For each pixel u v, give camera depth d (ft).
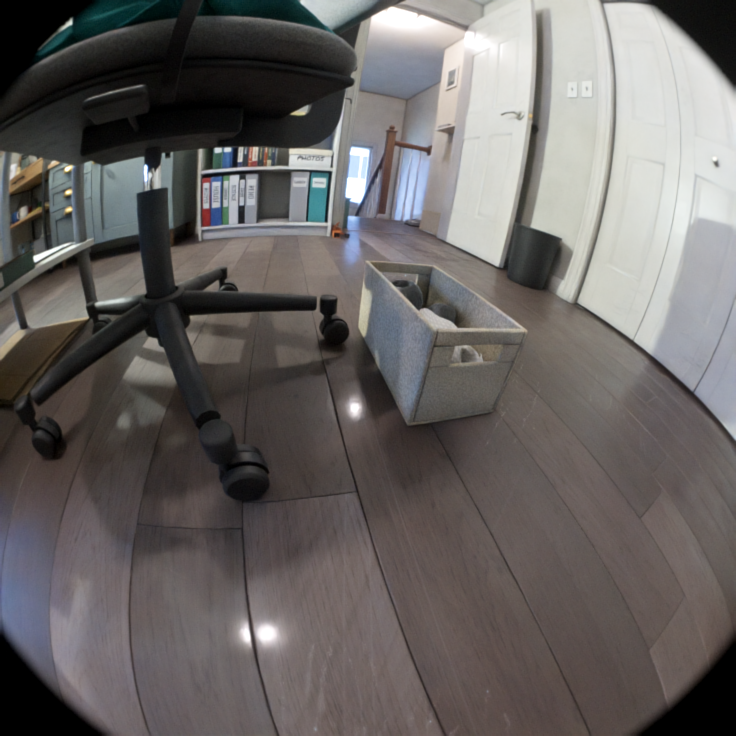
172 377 1.341
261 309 1.474
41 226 3.139
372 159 14.992
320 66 0.550
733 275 1.137
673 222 1.859
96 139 0.459
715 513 0.657
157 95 0.440
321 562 0.738
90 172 2.532
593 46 1.344
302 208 4.894
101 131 0.454
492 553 0.791
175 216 3.883
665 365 2.366
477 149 4.737
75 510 0.581
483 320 1.445
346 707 0.345
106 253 4.109
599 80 1.751
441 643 0.531
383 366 1.567
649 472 1.063
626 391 1.798
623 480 1.037
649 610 0.415
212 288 2.460
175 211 3.839
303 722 0.282
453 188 5.881
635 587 0.541
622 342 2.832
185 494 0.830
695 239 1.598
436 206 9.055
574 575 0.672
